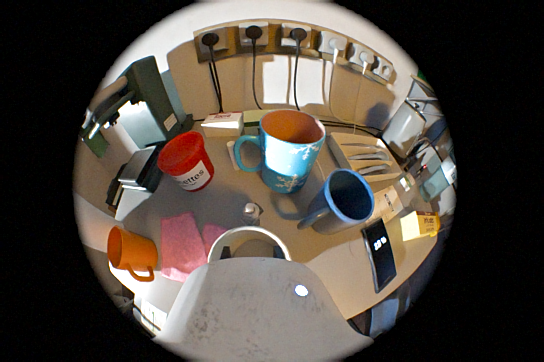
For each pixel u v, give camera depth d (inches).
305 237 7.50
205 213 8.45
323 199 5.64
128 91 4.26
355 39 4.84
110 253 2.86
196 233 7.09
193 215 8.06
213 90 13.08
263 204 8.84
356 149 10.76
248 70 11.23
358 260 6.17
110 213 23.12
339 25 4.07
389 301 6.78
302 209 8.58
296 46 7.26
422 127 5.53
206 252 6.75
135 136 8.94
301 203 8.82
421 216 4.86
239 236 5.33
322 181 9.81
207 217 8.29
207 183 9.56
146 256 5.01
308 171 7.40
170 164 6.59
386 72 6.27
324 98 14.20
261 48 8.35
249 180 9.94
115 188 17.69
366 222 7.64
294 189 8.74
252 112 10.99
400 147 9.71
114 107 3.18
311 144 5.22
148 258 5.13
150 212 8.22
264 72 11.56
